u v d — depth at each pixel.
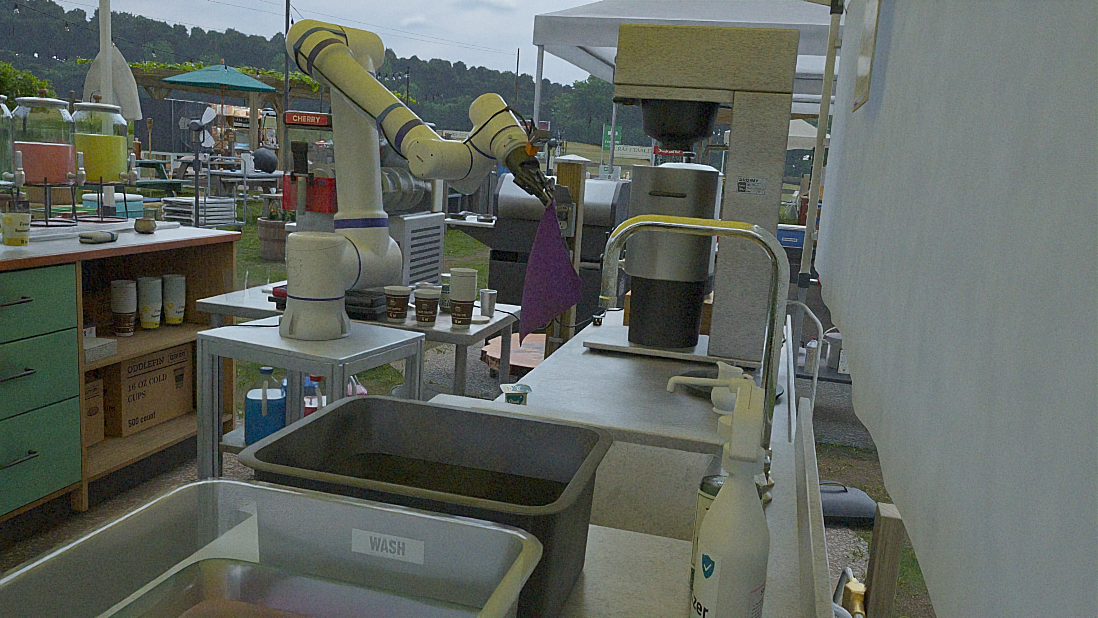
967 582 0.573
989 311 0.627
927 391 0.791
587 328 2.823
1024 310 0.510
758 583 0.731
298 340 2.394
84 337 3.109
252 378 4.805
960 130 0.763
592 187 4.894
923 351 0.824
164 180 14.206
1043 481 0.441
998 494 0.508
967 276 0.701
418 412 1.015
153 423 3.519
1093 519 0.379
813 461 1.126
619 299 5.213
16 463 2.608
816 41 5.820
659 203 2.398
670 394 2.092
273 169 13.173
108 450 3.220
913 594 2.842
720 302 2.369
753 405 0.722
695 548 0.909
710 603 0.730
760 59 2.246
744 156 2.293
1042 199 0.509
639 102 2.530
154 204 11.216
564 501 0.759
